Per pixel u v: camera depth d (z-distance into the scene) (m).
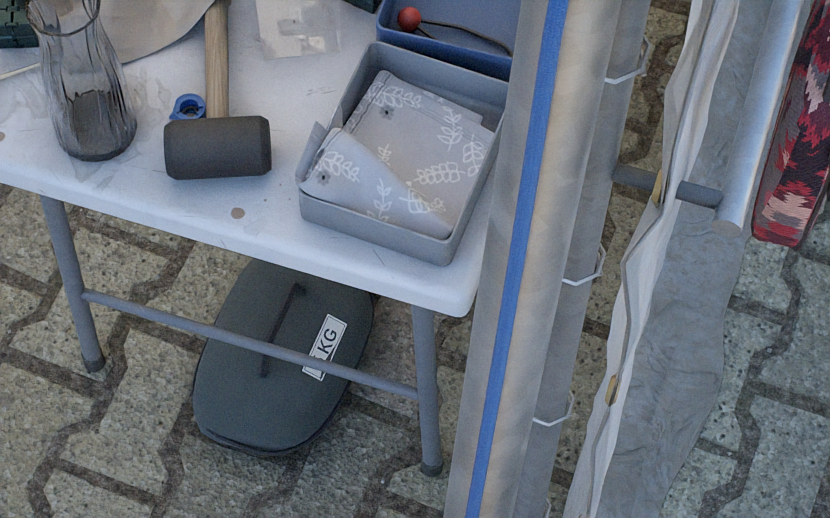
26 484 2.345
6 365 2.428
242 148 1.666
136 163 1.717
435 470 2.333
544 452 1.645
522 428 0.975
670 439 2.374
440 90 1.754
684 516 2.328
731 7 1.384
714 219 1.200
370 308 2.407
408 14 1.768
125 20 1.768
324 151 1.657
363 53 1.720
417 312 1.948
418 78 1.753
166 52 1.780
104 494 2.339
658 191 0.979
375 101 1.739
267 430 2.299
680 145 1.161
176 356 2.436
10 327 2.459
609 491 2.334
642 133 2.617
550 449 1.643
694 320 2.457
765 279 2.498
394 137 1.721
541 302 0.879
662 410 2.391
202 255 2.512
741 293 2.487
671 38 2.700
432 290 1.656
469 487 1.021
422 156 1.711
